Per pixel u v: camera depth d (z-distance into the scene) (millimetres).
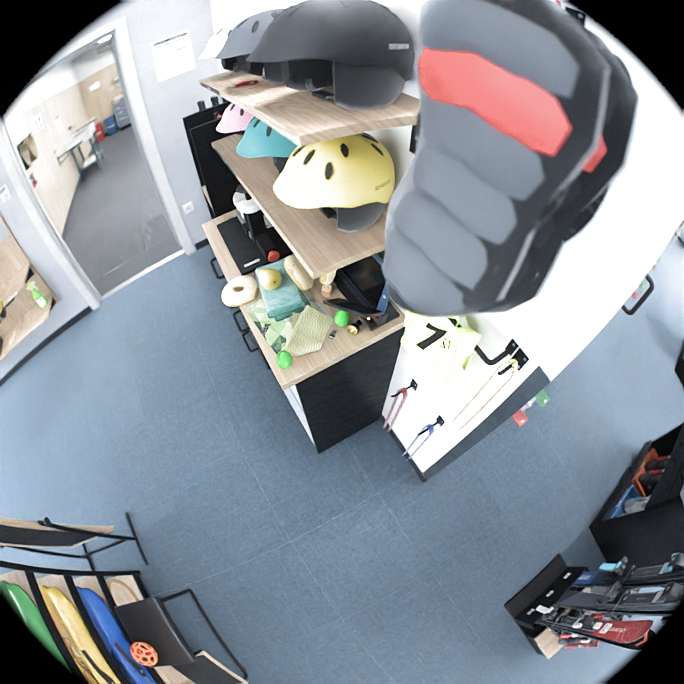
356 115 412
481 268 346
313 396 1064
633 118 154
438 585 1322
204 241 2424
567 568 1231
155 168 1684
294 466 1648
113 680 455
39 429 1654
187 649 811
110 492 1507
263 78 571
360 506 1546
